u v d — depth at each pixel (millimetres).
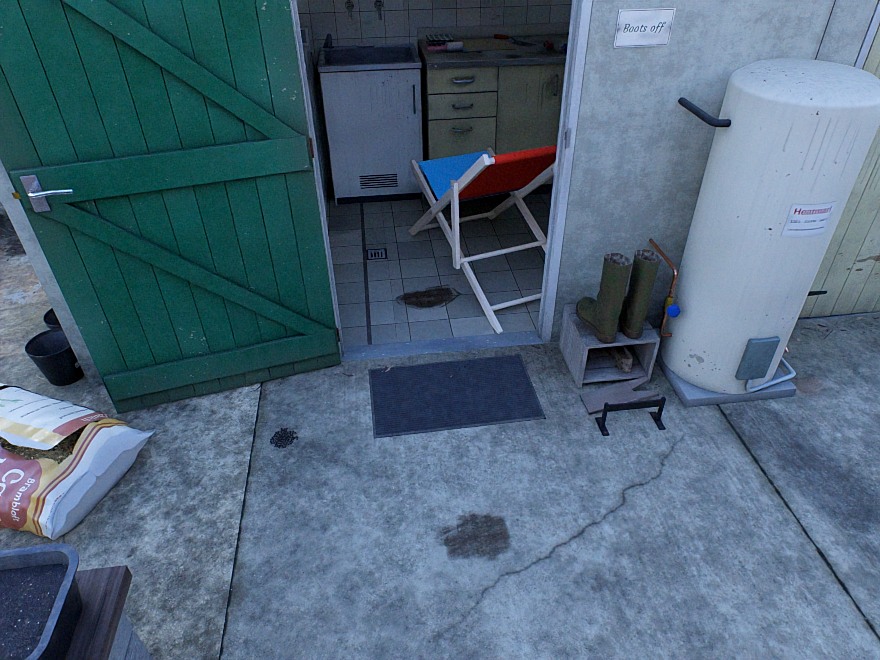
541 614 1855
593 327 2550
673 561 1992
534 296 3105
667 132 2347
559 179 2435
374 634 1810
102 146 1943
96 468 2114
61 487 2015
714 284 2317
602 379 2631
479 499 2191
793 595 1897
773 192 2031
